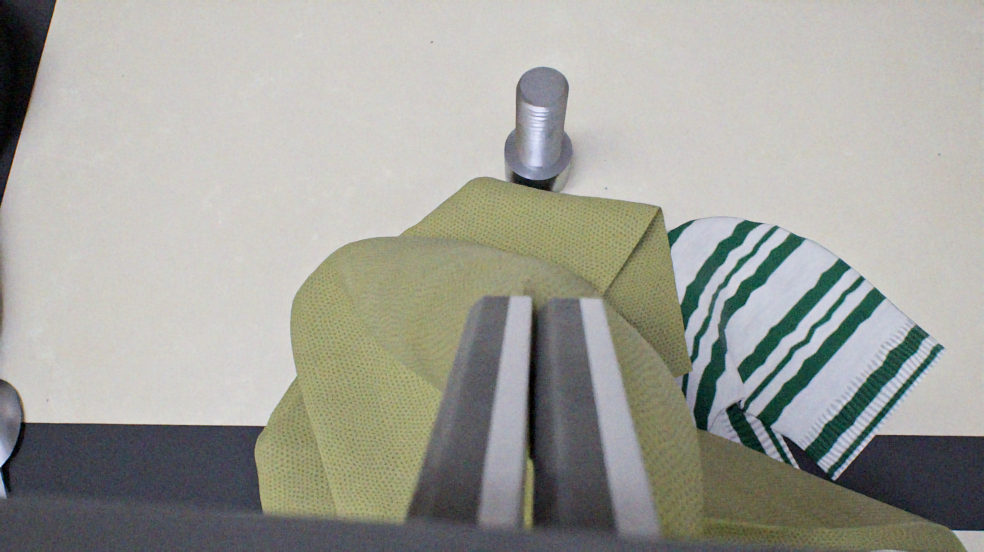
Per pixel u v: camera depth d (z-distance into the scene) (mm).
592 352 74
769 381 257
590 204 269
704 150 297
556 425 59
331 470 244
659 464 115
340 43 327
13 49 333
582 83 312
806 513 162
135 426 268
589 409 61
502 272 125
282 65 325
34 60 334
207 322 282
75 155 314
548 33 323
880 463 248
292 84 321
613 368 70
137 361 278
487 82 315
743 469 185
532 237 269
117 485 261
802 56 311
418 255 195
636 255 277
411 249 208
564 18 325
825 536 237
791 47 313
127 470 262
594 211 268
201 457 263
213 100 320
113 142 315
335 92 318
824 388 257
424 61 321
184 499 257
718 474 171
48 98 326
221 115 317
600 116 305
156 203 303
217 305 284
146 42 334
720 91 307
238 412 268
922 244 276
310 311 259
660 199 290
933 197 283
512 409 61
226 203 301
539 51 319
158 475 261
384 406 259
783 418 252
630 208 270
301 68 324
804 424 252
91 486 261
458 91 314
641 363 130
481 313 86
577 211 268
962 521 240
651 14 323
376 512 240
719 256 275
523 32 324
